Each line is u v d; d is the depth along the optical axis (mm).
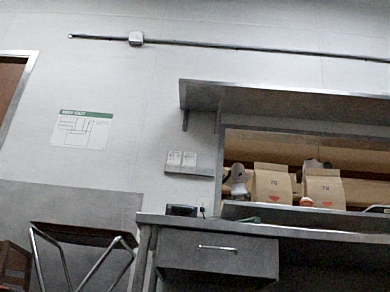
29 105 2382
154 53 2595
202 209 1936
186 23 2743
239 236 1371
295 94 2097
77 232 1526
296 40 2658
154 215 1389
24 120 2326
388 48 2629
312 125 2304
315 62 2556
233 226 1368
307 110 2231
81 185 2108
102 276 1860
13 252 1774
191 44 2640
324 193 1954
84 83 2469
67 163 2177
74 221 2001
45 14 2801
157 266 1320
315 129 2289
